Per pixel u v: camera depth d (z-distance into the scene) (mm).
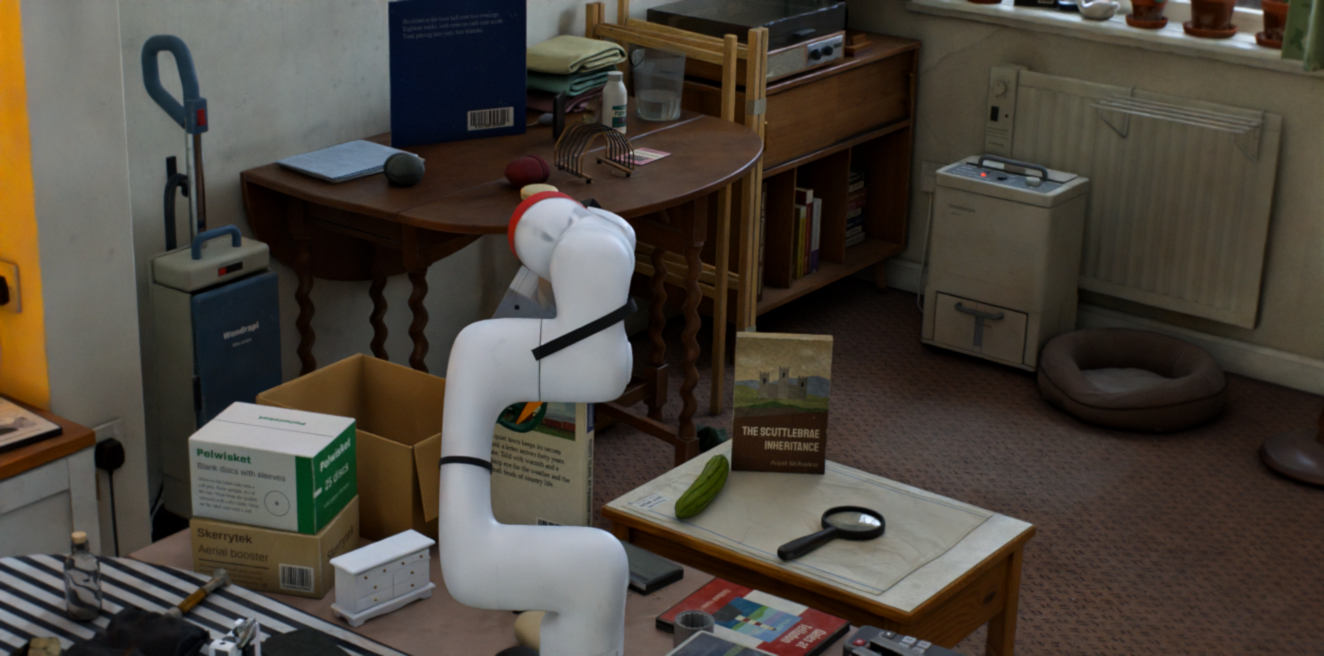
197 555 2551
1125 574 4230
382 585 2481
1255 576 4235
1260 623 4045
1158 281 5293
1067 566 4259
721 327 4897
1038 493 4593
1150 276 5309
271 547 2522
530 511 2656
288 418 2576
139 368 3693
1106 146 5292
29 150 3402
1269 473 4722
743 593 2540
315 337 4380
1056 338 5154
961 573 2634
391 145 4388
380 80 4524
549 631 1956
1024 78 5382
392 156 4144
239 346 3943
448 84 4405
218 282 3896
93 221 3537
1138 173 5250
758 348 2851
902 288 5868
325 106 4408
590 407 2572
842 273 5556
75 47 3426
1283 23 4986
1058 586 4174
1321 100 5006
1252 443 4884
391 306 4718
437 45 4365
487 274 4965
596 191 4127
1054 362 5041
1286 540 4396
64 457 3458
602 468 4669
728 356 5346
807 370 2857
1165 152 5197
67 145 3458
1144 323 5433
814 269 5538
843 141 5413
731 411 4999
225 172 4225
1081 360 5178
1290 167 5096
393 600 2499
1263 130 5026
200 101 3840
